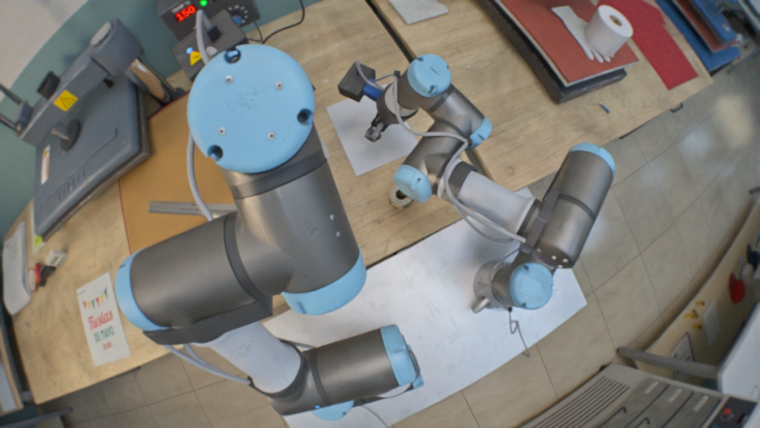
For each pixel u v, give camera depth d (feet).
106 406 4.217
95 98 1.760
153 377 4.424
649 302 4.663
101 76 1.415
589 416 3.388
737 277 4.108
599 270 4.800
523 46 2.459
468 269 2.407
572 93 2.331
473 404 4.418
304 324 2.330
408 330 2.323
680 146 5.305
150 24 1.911
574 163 1.185
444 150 1.403
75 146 1.679
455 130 1.420
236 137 0.408
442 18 2.678
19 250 2.107
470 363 2.269
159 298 0.534
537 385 4.452
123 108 1.722
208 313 0.595
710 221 4.959
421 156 1.397
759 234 4.285
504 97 2.503
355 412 2.197
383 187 2.349
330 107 2.474
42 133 1.338
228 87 0.381
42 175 1.641
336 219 0.590
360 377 0.990
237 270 0.547
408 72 1.349
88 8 1.304
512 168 2.379
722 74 5.977
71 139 1.644
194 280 0.538
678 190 5.093
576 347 4.557
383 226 2.295
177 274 0.535
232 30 0.751
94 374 2.013
